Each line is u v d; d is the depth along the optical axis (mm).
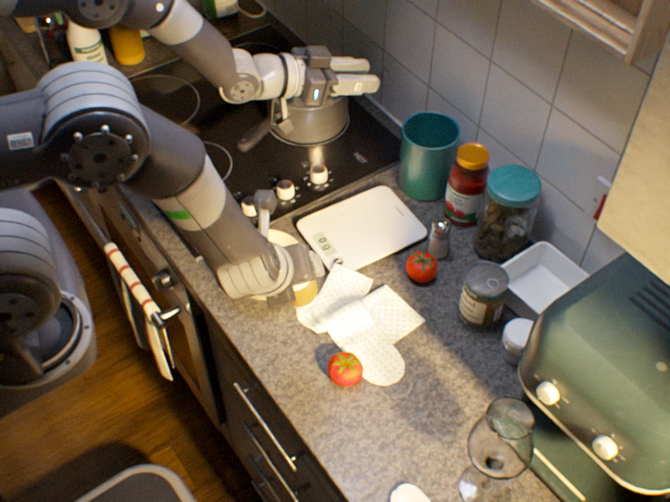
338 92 1256
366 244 1467
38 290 734
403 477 1185
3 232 738
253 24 1973
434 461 1202
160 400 2292
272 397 1277
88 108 630
